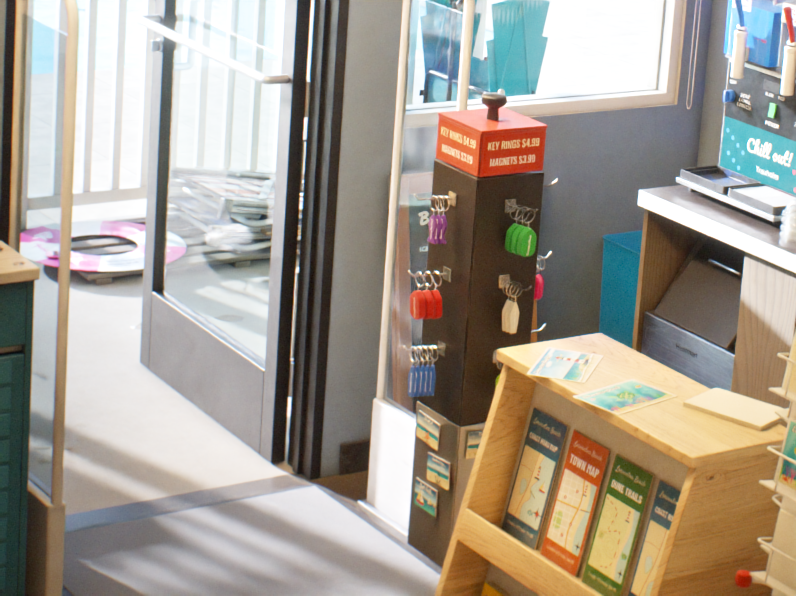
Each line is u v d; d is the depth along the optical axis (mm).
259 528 5978
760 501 3764
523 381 4097
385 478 6124
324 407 6315
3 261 5108
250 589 5624
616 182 6750
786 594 3424
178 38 6573
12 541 5213
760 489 3758
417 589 5698
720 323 6006
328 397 6315
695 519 3686
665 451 3700
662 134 6813
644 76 12590
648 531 3815
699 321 6056
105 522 5957
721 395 3909
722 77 6799
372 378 6388
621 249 6611
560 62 12774
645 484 3839
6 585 5229
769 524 3789
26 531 5231
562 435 4024
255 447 6480
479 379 4267
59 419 5268
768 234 5818
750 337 5845
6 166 5596
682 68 6802
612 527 3886
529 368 3997
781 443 3754
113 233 8256
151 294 7003
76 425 6589
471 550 4113
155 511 6050
